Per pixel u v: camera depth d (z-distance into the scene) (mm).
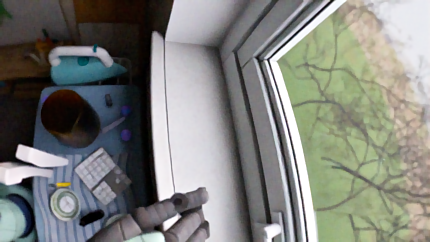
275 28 263
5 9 469
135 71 1396
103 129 454
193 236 132
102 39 1003
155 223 117
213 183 333
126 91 538
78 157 413
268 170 295
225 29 395
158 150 314
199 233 138
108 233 94
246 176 347
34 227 330
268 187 294
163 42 399
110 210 404
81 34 902
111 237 92
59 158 337
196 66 411
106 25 918
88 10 782
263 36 294
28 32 704
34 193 318
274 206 276
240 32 351
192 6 313
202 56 428
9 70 676
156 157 308
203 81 404
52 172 360
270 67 312
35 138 366
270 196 287
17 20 582
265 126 303
